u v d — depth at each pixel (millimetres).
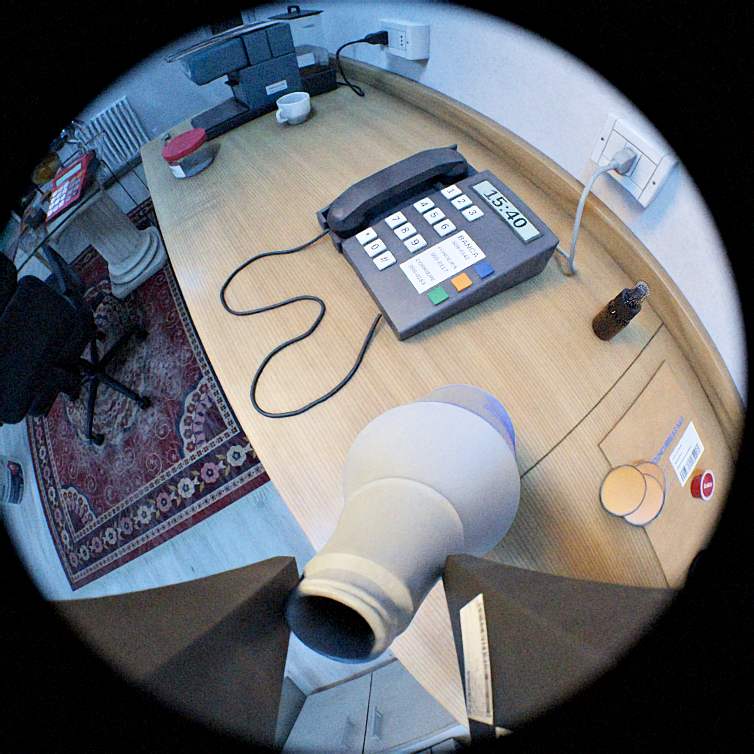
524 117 370
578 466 299
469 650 55
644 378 321
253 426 339
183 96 1777
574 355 338
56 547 1107
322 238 410
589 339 343
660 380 313
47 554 1095
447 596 81
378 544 79
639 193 258
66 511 1175
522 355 343
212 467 1221
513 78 323
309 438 332
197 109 1972
